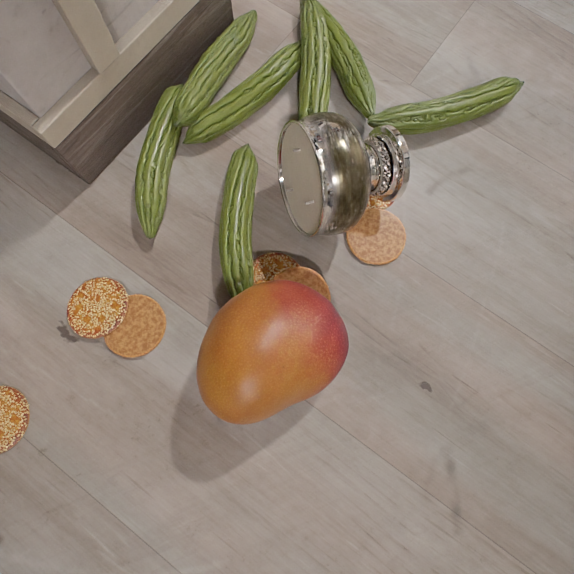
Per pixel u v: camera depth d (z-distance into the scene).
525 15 0.527
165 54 0.439
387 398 0.410
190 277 0.438
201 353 0.332
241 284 0.404
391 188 0.410
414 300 0.434
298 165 0.396
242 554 0.375
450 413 0.407
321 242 0.449
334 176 0.349
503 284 0.440
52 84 0.361
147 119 0.477
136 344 0.415
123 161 0.471
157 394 0.409
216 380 0.309
